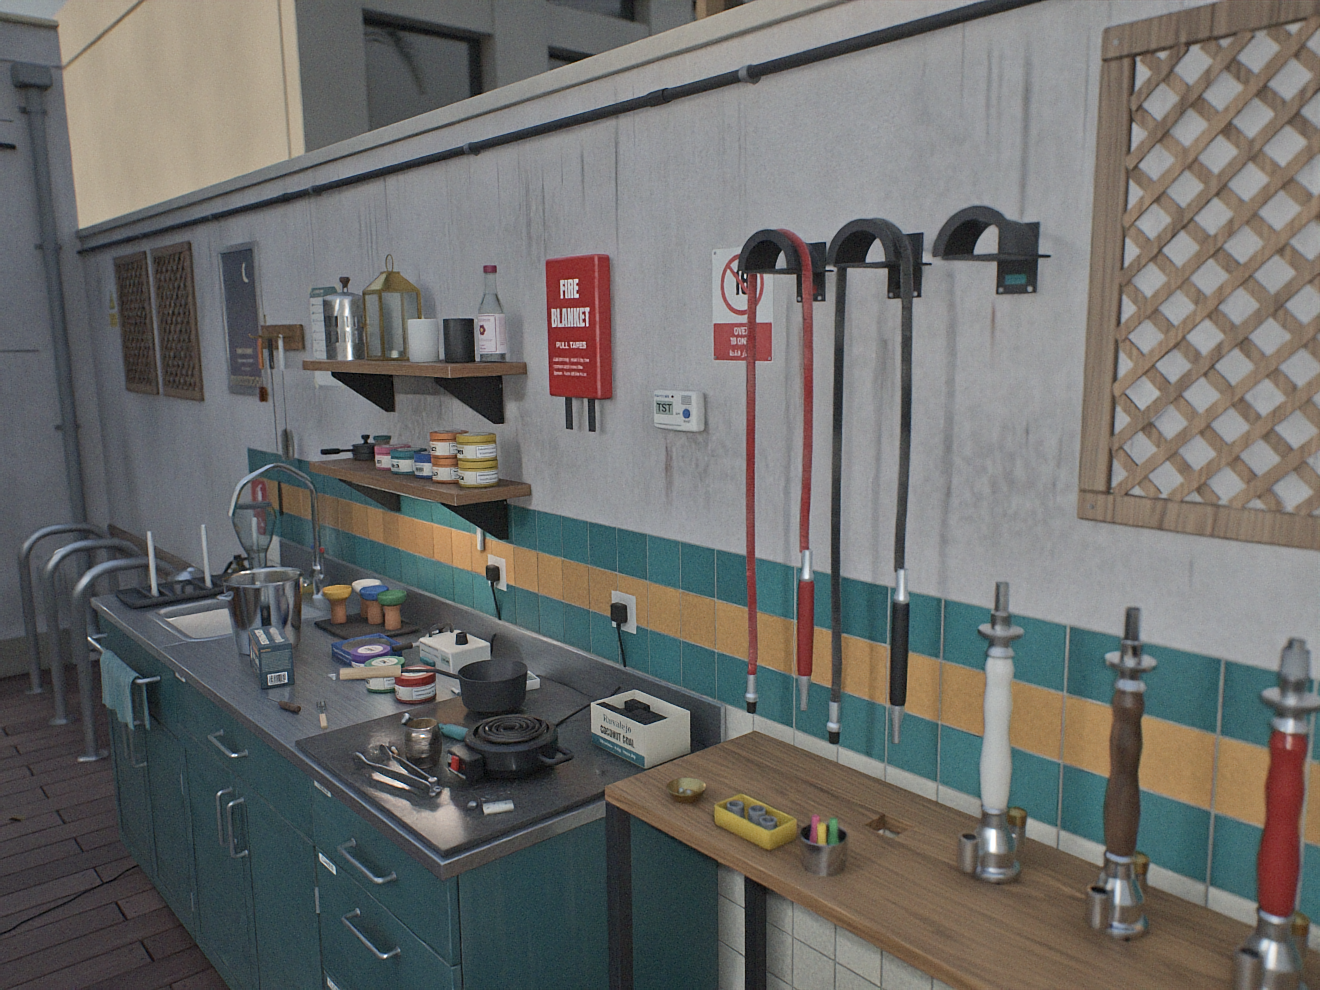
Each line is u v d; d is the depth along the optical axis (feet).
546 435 7.713
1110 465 4.455
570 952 5.942
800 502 5.868
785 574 5.997
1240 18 3.872
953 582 5.156
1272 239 3.878
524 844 5.601
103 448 17.959
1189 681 4.321
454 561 8.966
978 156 4.792
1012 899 4.395
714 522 6.429
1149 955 4.002
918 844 4.869
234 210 11.741
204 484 13.993
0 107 16.556
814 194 5.542
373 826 5.997
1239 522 4.069
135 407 16.131
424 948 5.655
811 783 5.529
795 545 5.934
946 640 5.209
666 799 5.363
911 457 5.261
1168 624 4.376
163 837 9.746
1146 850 4.546
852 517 5.595
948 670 5.220
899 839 4.918
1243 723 4.180
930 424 5.153
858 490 5.543
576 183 7.093
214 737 8.167
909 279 4.806
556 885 5.820
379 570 10.126
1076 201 4.468
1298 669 3.564
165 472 15.311
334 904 6.603
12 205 16.797
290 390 11.351
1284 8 3.763
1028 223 4.606
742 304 6.026
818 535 5.794
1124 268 4.301
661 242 6.506
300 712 7.403
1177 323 4.210
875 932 4.198
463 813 5.730
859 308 5.402
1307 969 3.910
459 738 6.711
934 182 4.982
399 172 8.949
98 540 15.462
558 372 7.224
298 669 8.348
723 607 6.432
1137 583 4.455
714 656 6.548
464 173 8.160
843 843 4.598
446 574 9.102
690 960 6.603
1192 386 4.194
